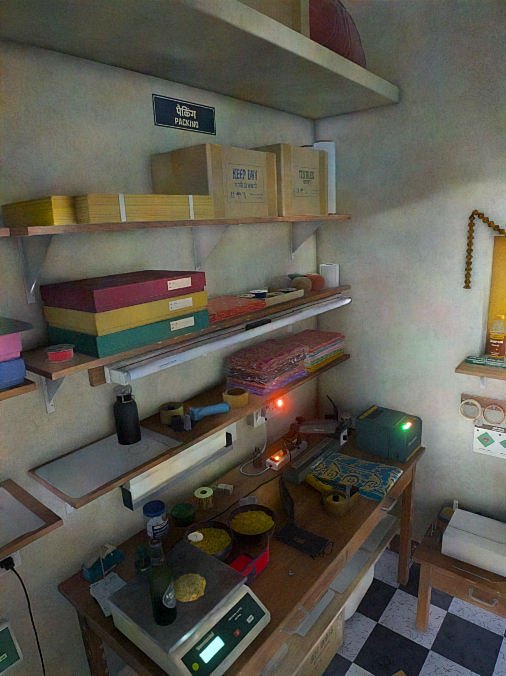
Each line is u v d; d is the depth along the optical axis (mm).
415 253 2020
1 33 1038
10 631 1171
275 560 1414
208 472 1888
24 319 1206
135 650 1119
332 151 1888
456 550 1823
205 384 1807
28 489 1271
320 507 1669
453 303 1963
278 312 1680
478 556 1768
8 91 1096
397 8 1821
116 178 1373
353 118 2055
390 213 2050
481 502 2082
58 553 1371
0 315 1155
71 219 948
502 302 1941
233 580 1194
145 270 1487
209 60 1315
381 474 1797
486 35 1646
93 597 1288
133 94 1379
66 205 933
